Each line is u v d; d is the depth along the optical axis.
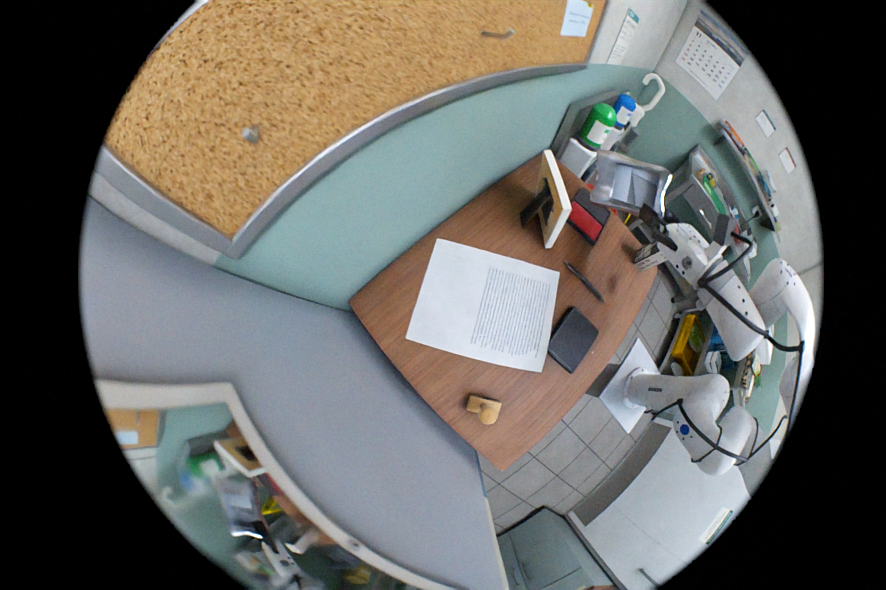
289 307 0.237
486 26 0.114
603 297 0.415
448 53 0.131
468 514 0.158
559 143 0.509
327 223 0.232
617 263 0.437
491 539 0.122
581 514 0.675
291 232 0.196
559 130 0.474
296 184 0.143
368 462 0.147
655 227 0.231
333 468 0.108
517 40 0.144
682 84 0.395
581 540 0.446
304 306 0.280
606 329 0.395
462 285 0.425
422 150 0.252
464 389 0.371
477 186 0.451
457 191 0.408
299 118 0.104
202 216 0.084
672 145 0.816
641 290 0.417
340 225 0.253
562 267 0.435
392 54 0.106
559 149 0.526
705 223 0.655
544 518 0.690
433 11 0.081
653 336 1.164
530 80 0.242
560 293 0.419
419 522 0.108
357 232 0.291
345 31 0.067
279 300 0.223
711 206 0.559
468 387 0.372
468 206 0.476
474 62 0.155
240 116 0.065
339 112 0.125
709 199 0.553
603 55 0.244
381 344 0.395
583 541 0.418
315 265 0.270
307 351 0.212
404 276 0.432
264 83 0.061
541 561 0.338
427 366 0.384
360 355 0.345
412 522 0.103
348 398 0.215
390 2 0.060
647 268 0.404
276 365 0.146
